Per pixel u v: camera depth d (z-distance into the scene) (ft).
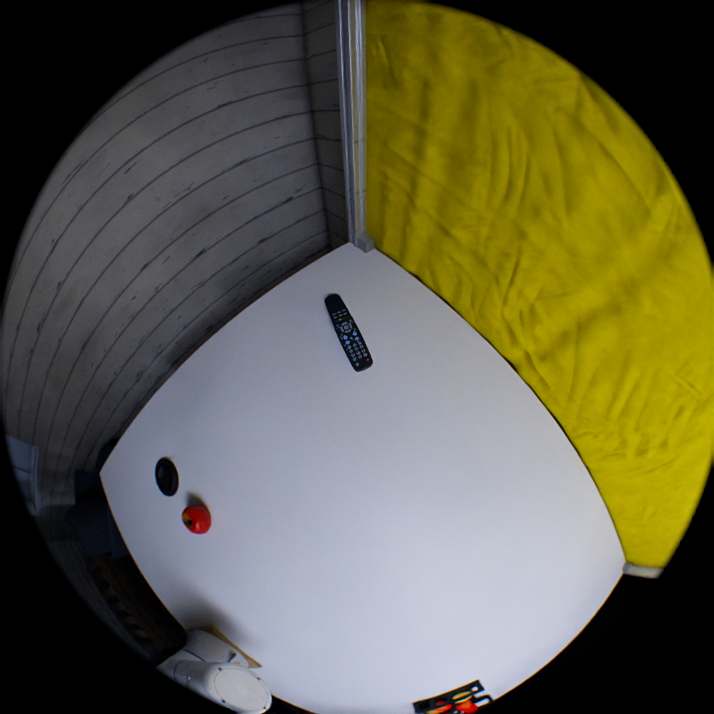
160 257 1.845
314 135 1.940
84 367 1.459
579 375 0.940
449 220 1.120
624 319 0.501
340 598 0.894
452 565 0.967
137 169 0.761
